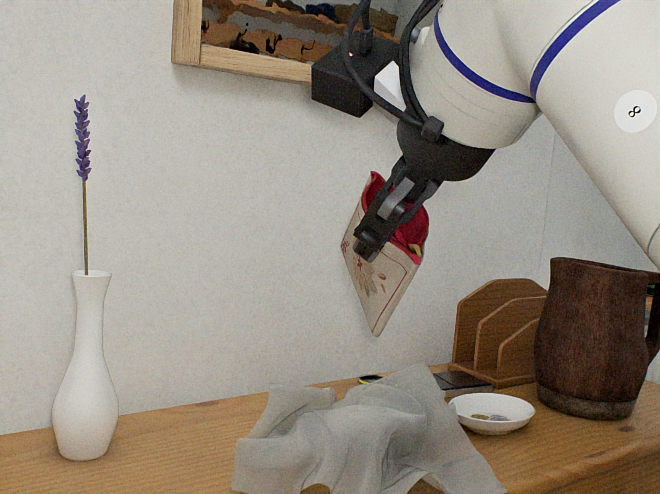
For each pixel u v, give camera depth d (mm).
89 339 615
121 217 732
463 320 989
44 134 675
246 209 823
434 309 1046
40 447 641
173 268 777
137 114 728
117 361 752
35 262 686
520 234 1147
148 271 759
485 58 438
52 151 681
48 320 702
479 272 1097
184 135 763
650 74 350
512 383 941
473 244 1079
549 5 383
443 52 460
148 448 656
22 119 661
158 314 773
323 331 921
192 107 764
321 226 894
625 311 820
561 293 846
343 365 950
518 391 924
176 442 674
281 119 835
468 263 1078
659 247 359
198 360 812
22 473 588
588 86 370
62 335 712
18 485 568
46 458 619
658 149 346
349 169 909
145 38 722
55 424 613
